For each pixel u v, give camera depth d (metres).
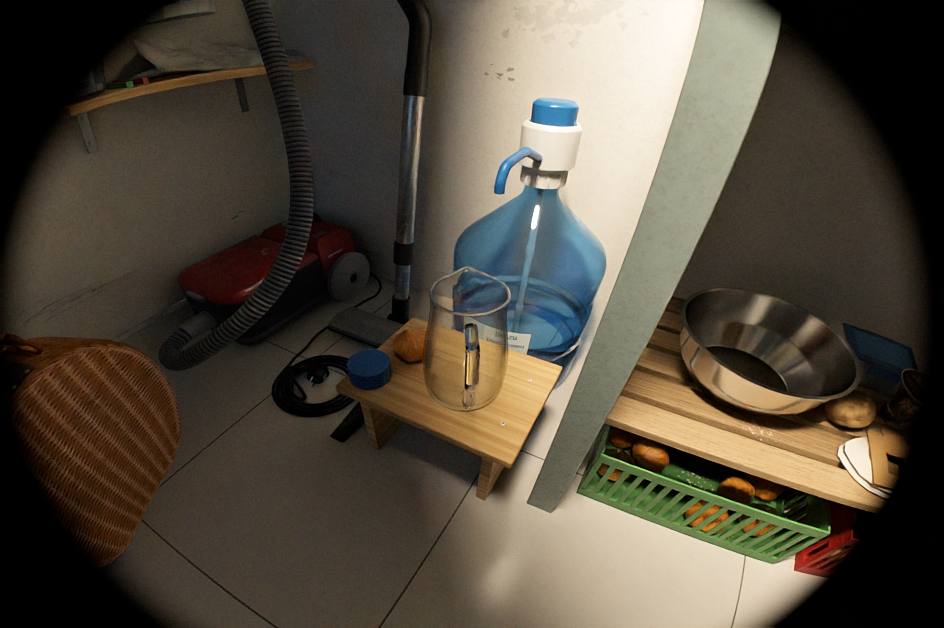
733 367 0.576
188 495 0.618
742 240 0.670
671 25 0.520
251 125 0.913
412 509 0.629
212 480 0.645
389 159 0.905
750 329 0.601
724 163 0.231
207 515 0.594
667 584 0.536
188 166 0.821
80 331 0.737
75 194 0.639
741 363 0.584
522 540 0.593
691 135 0.231
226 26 0.744
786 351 0.568
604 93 0.627
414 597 0.520
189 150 0.807
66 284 0.683
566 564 0.564
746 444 0.468
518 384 0.604
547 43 0.614
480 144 0.785
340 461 0.693
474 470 0.690
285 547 0.565
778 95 0.513
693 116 0.223
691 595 0.520
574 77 0.631
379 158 0.916
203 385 0.816
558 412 0.800
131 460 0.558
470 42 0.665
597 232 0.791
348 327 0.938
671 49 0.542
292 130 0.601
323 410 0.775
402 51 0.728
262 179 1.007
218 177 0.896
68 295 0.693
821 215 0.583
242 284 0.804
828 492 0.408
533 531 0.605
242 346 0.919
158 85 0.561
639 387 0.544
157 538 0.552
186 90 0.742
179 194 0.829
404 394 0.580
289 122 0.597
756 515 0.494
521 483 0.673
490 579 0.545
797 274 0.657
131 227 0.763
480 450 0.511
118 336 0.813
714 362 0.463
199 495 0.620
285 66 0.574
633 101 0.615
